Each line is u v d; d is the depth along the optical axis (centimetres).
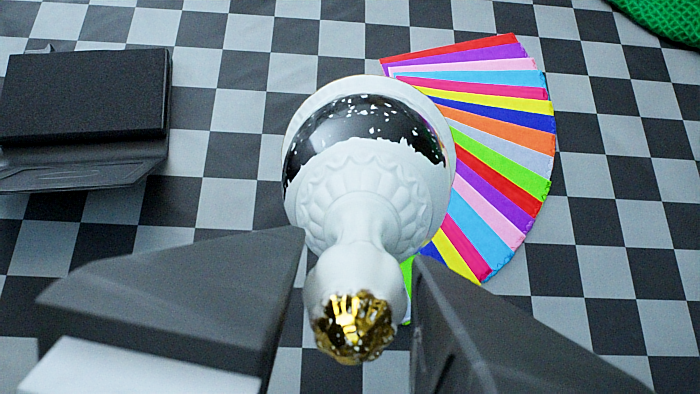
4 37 32.1
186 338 5.3
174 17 33.8
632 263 29.4
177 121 30.6
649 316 28.1
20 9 33.1
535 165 31.1
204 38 33.3
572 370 6.6
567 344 7.6
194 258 7.5
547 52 35.4
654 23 36.3
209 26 33.8
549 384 6.0
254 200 29.0
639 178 31.8
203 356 5.4
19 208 27.6
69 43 32.3
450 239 28.6
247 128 30.8
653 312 28.3
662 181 31.9
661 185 31.7
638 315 28.1
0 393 23.8
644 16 36.4
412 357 9.4
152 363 5.4
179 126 30.5
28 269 26.3
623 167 32.0
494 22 36.1
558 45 35.8
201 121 30.8
